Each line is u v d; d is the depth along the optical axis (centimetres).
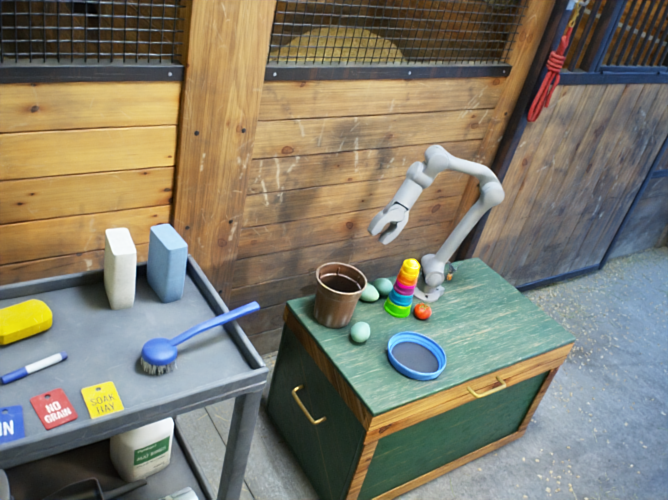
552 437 255.7
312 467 208.6
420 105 227.8
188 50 167.2
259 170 204.7
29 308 138.3
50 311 140.3
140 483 174.3
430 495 220.8
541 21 234.2
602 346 314.5
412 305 217.7
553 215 306.8
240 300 234.5
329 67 196.0
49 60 154.8
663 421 276.8
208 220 202.3
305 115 202.2
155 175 185.1
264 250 226.5
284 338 212.2
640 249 408.8
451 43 551.8
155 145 179.6
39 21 357.9
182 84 173.7
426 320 212.2
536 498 228.7
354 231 247.5
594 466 247.1
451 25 548.8
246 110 186.8
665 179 371.1
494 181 202.0
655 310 352.9
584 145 286.0
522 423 240.4
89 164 172.3
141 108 171.2
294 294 249.4
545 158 275.2
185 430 222.6
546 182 286.6
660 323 342.7
